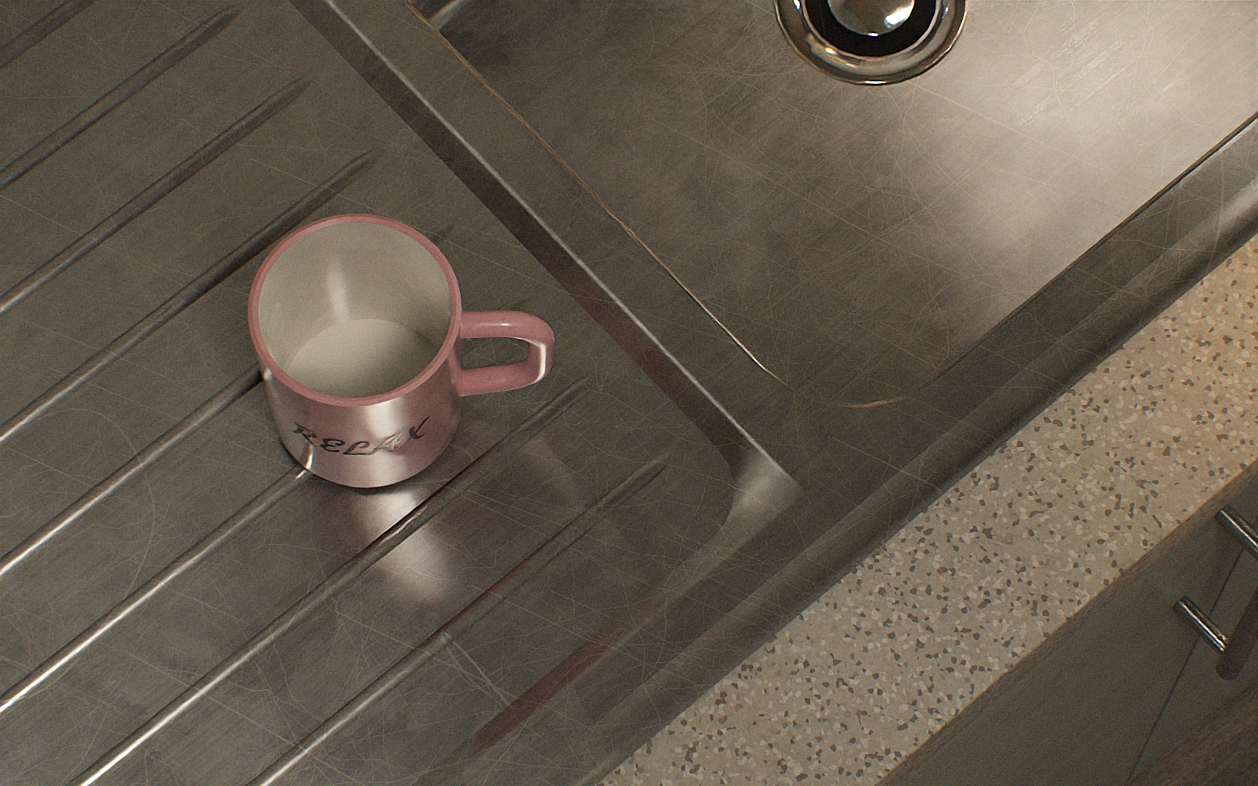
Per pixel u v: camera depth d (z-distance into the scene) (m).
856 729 1.392
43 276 1.463
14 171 1.481
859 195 1.658
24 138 1.490
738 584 1.412
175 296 1.461
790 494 1.427
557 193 1.477
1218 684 2.149
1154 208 1.478
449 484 1.431
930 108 1.676
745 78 1.681
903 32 1.691
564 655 1.406
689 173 1.662
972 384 1.446
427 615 1.412
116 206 1.479
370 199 1.482
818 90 1.679
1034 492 1.431
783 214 1.654
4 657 1.403
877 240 1.650
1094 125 1.674
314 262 1.393
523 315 1.372
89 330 1.457
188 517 1.426
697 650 1.400
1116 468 1.436
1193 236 1.472
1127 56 1.688
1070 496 1.431
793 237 1.650
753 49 1.687
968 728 1.635
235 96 1.499
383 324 1.451
